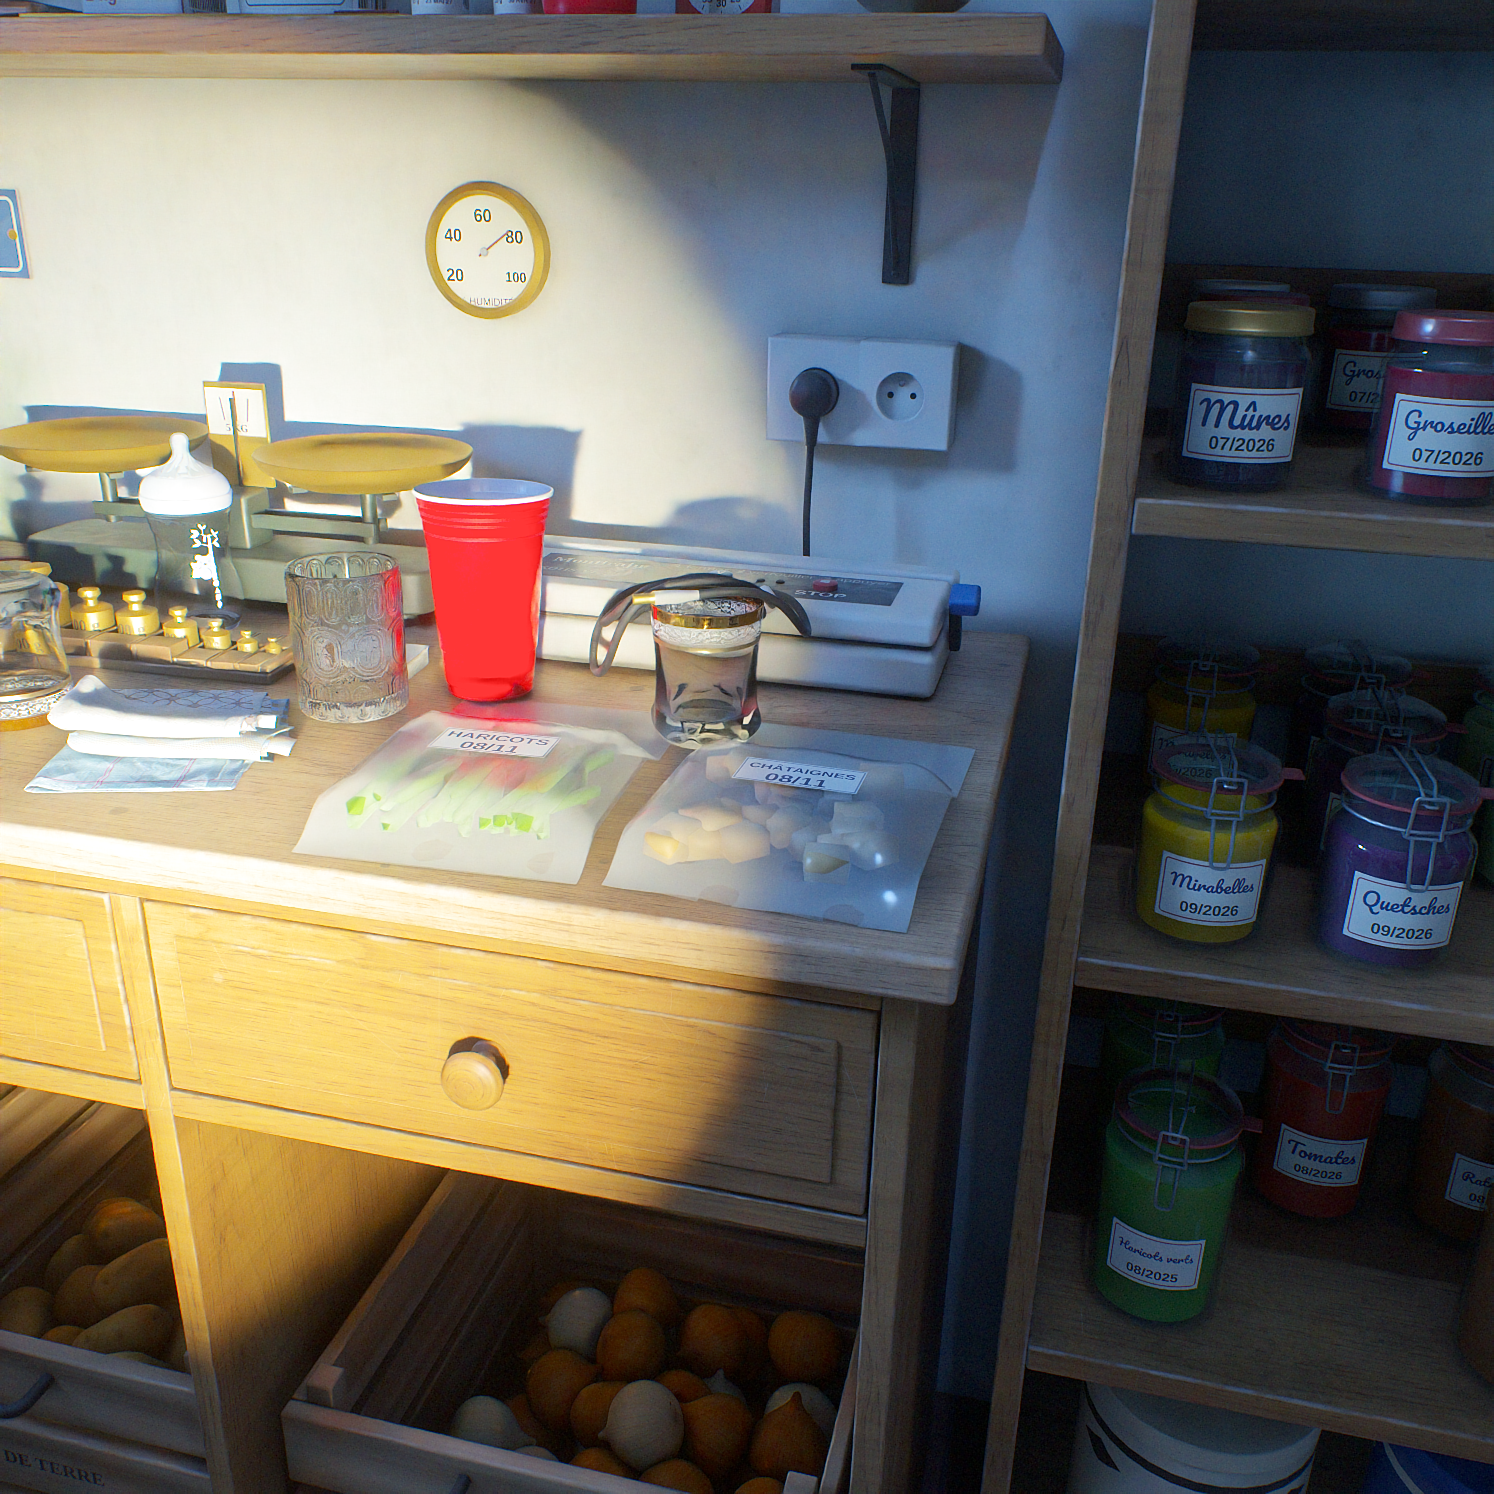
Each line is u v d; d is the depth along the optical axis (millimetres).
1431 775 865
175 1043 883
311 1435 1051
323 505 1365
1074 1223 1155
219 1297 986
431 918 773
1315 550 1154
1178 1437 1091
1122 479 791
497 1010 808
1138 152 730
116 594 1278
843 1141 784
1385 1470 1136
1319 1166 1134
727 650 922
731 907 751
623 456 1271
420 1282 1245
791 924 735
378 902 778
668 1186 827
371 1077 850
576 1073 810
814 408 1146
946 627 1109
